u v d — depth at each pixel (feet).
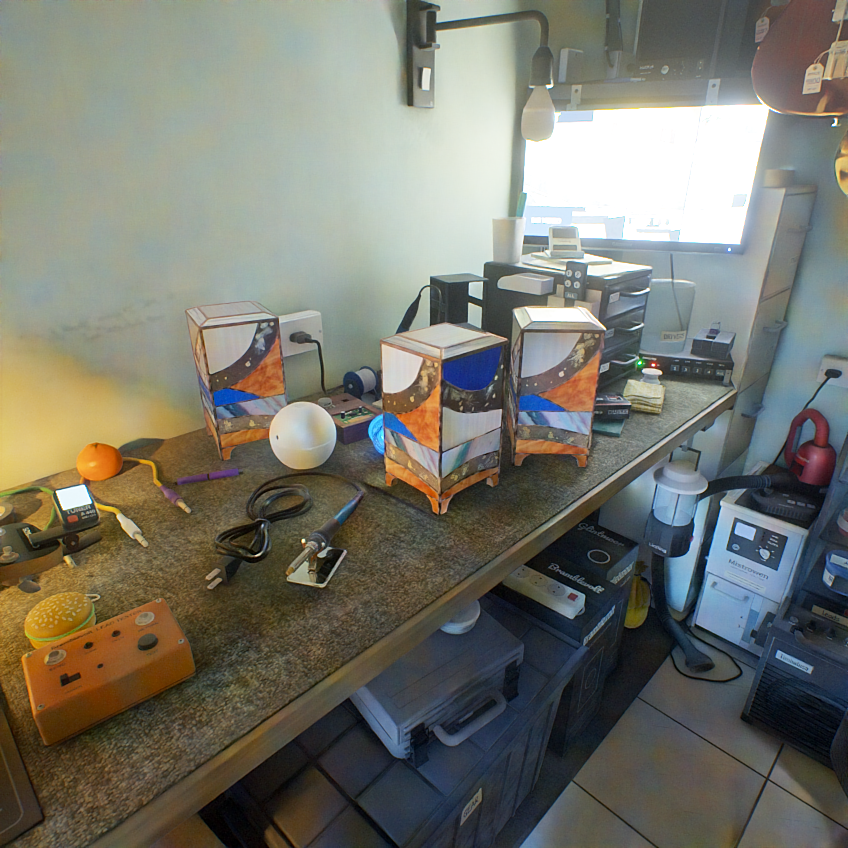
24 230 2.459
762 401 5.410
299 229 3.395
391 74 3.530
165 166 2.778
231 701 1.617
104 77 2.500
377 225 3.796
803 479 4.848
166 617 1.719
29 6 2.257
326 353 3.809
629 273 3.604
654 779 4.080
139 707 1.599
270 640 1.826
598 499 2.716
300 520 2.446
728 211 4.122
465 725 3.116
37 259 2.522
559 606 3.786
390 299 4.071
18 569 1.634
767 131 3.855
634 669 4.955
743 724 4.481
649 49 4.315
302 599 1.999
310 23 3.077
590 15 4.713
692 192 4.163
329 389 3.883
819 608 4.361
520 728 3.102
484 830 3.437
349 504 2.434
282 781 2.833
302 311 3.579
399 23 3.464
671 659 5.076
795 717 4.255
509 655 3.186
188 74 2.731
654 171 4.205
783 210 4.063
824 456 4.733
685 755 4.246
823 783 4.049
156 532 2.366
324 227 3.513
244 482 2.741
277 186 3.218
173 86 2.701
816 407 5.104
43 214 2.490
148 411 3.074
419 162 3.891
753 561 4.774
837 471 4.008
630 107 4.105
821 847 3.667
